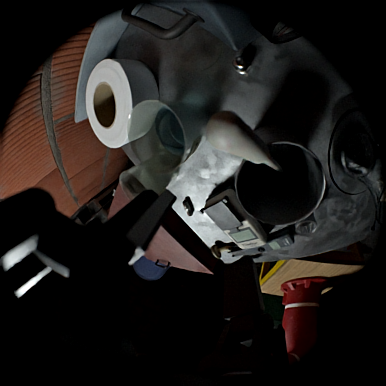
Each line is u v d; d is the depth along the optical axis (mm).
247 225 184
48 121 137
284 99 85
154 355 1172
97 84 115
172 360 1252
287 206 95
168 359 1233
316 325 109
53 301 713
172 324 1736
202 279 2148
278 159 128
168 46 90
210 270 414
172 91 138
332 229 123
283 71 64
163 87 138
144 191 52
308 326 122
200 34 68
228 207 173
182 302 2051
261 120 115
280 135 66
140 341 1230
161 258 634
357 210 78
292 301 236
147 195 52
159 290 1915
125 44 94
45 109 107
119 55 112
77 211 727
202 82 115
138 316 1479
